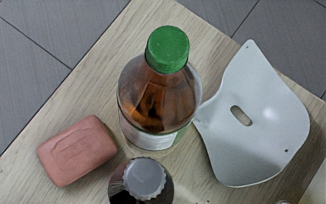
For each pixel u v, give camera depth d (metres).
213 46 0.645
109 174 0.593
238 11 1.480
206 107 0.611
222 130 0.608
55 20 1.457
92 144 0.575
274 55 1.440
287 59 1.438
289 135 0.585
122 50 0.641
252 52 0.607
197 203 0.585
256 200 0.588
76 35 1.444
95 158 0.572
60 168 0.567
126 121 0.436
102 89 0.624
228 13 1.477
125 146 0.603
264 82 0.622
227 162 0.589
